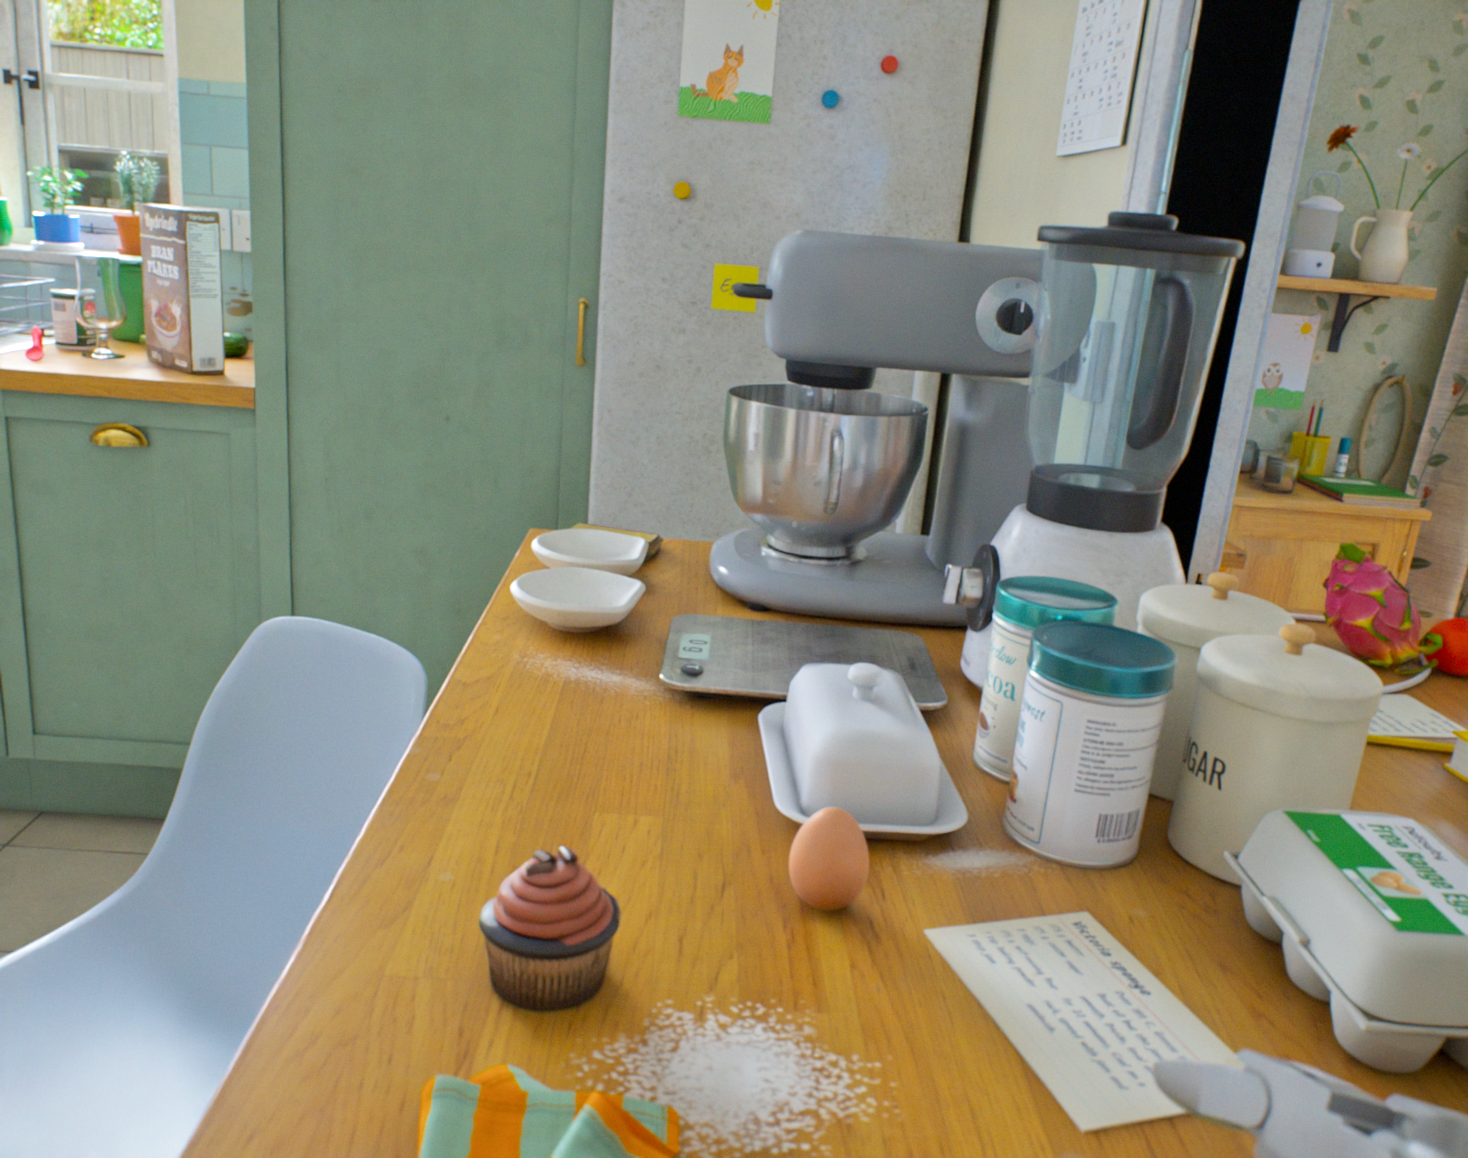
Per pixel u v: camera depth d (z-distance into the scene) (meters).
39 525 2.240
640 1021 0.555
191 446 2.204
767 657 0.979
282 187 2.058
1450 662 1.119
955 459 1.189
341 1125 0.479
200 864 1.353
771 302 1.133
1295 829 0.640
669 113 1.986
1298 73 1.163
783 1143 0.489
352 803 1.286
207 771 1.334
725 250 2.049
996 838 0.753
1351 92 2.628
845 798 0.736
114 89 2.751
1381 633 1.121
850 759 0.732
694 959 0.605
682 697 0.931
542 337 2.141
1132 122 1.303
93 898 2.193
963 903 0.676
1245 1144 0.510
